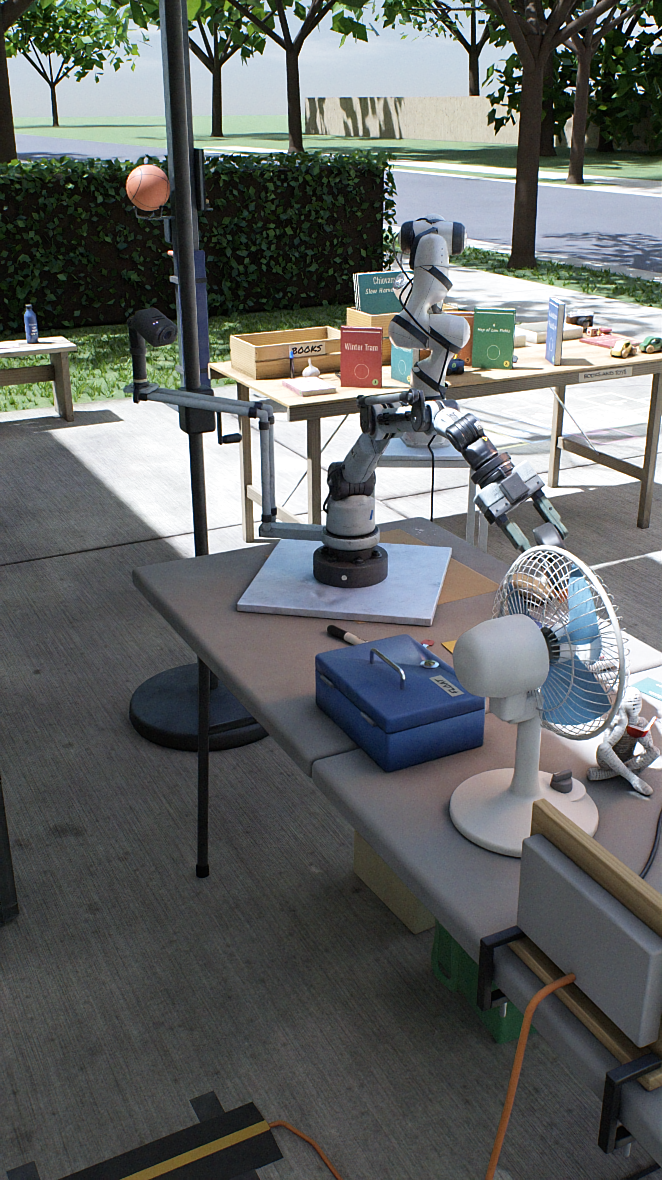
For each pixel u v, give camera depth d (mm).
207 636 2193
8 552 4648
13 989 2362
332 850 2796
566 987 1298
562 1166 1966
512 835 1562
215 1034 2246
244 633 2205
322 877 2699
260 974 2400
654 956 1137
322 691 1906
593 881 1240
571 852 1276
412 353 4061
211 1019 2283
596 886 1232
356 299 4492
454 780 1727
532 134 11842
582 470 5648
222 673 2087
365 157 9868
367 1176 1949
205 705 2534
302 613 2271
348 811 1685
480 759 1781
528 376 4266
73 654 3790
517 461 5792
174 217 6444
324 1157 1974
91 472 5644
